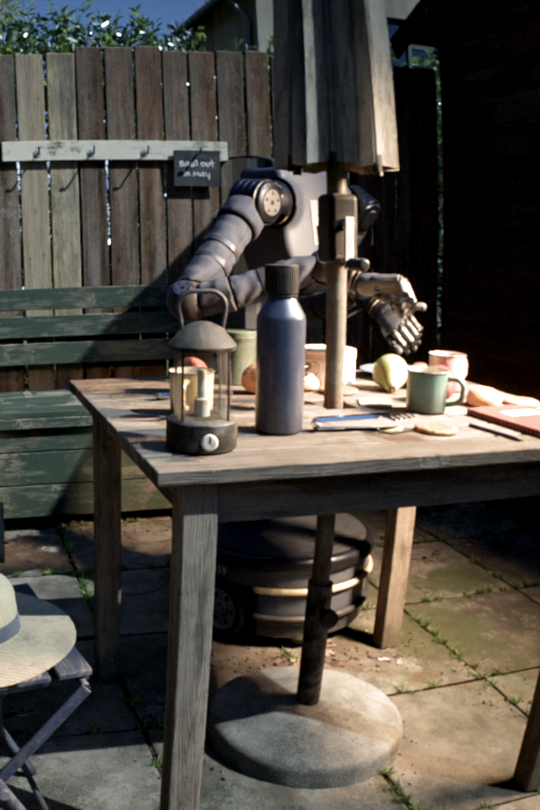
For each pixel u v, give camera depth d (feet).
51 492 9.969
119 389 5.743
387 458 3.758
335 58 4.249
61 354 10.949
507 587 7.639
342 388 4.960
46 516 10.531
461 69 9.960
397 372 5.302
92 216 10.842
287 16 4.453
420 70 10.569
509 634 6.673
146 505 10.099
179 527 3.915
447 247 11.051
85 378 11.586
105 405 5.204
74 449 9.900
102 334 10.922
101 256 10.986
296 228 6.245
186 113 10.567
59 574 8.822
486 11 9.121
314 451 3.914
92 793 5.137
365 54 4.158
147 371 11.430
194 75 10.441
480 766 4.925
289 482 3.925
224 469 3.707
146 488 10.044
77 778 5.306
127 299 10.825
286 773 5.005
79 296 10.772
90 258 10.983
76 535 9.935
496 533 9.082
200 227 10.979
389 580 6.525
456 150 10.464
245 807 4.864
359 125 4.317
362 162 4.356
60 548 9.534
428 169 10.954
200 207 10.909
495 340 10.140
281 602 6.730
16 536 9.987
